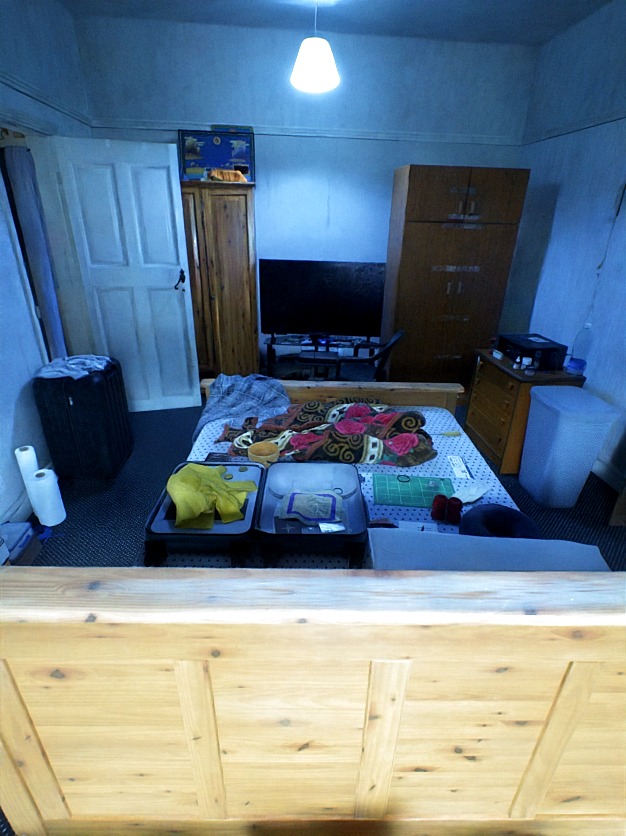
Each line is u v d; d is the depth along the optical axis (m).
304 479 1.866
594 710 0.833
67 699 0.801
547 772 0.909
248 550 1.476
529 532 1.530
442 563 1.175
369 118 3.611
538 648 0.742
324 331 3.931
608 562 2.213
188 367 3.691
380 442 2.080
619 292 2.771
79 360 2.625
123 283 3.279
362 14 3.045
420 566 1.163
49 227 3.065
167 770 0.904
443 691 0.803
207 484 1.598
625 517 2.433
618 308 2.782
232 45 3.321
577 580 0.758
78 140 2.854
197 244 3.470
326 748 0.877
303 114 3.554
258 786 0.935
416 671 0.778
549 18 3.032
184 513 1.501
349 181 3.795
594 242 2.975
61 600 0.693
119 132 3.484
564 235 3.276
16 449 2.287
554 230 3.390
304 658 0.746
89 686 0.785
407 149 3.734
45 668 0.763
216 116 3.502
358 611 0.689
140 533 2.330
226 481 1.754
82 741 0.857
